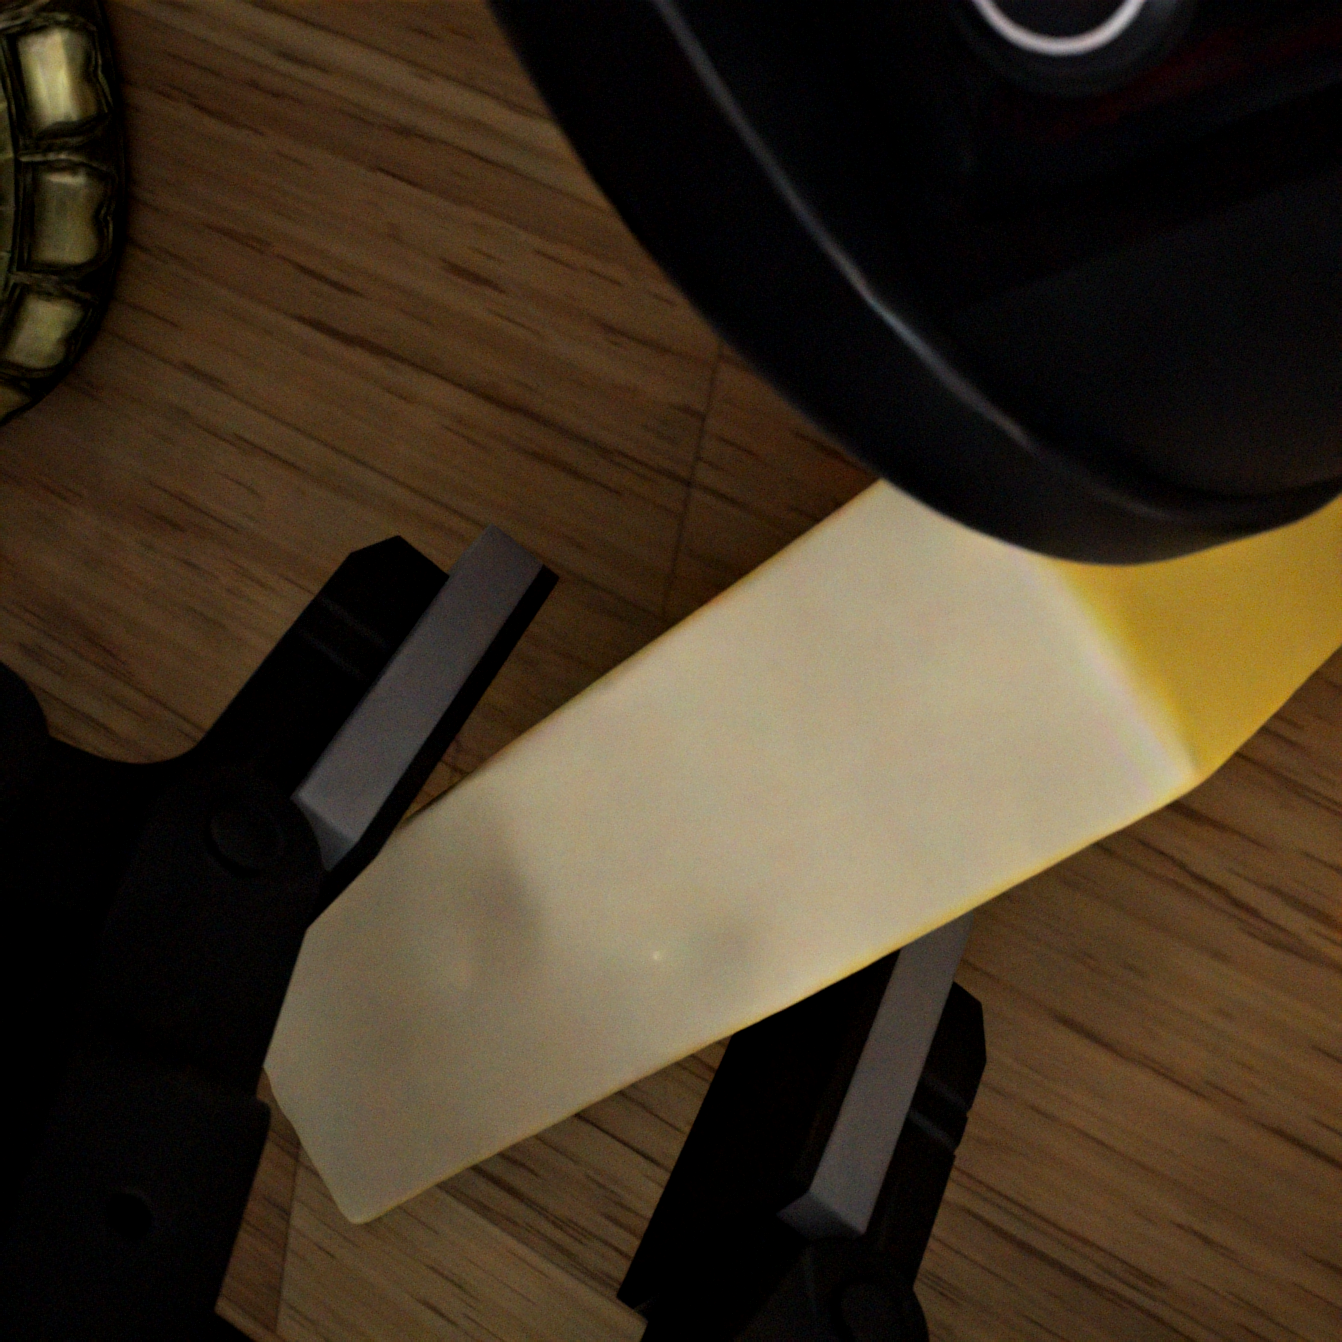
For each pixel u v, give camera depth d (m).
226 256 0.241
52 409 0.265
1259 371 0.085
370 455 0.239
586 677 0.233
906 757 0.146
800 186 0.081
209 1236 0.126
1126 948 0.208
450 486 0.235
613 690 0.158
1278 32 0.074
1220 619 0.143
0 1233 0.120
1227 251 0.079
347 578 0.175
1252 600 0.147
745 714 0.152
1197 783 0.137
